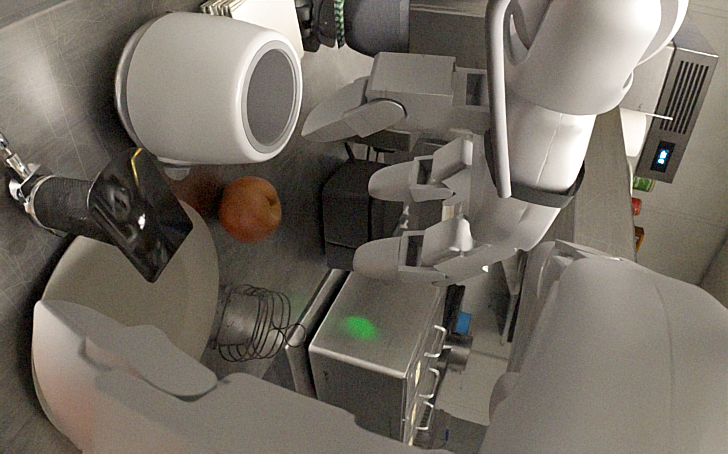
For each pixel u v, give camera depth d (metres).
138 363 0.072
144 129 0.371
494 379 3.971
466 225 0.253
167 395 0.066
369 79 0.201
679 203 2.657
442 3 1.936
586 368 0.055
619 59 0.143
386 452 0.065
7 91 0.291
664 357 0.054
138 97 0.356
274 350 0.832
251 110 0.441
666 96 1.721
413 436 1.243
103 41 0.361
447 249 0.242
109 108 0.387
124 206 0.258
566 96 0.158
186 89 0.344
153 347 0.079
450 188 0.288
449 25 1.872
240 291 0.679
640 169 1.951
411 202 2.495
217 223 0.589
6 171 0.305
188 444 0.057
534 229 0.208
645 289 0.074
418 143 2.258
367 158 1.068
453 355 3.780
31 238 0.338
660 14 0.130
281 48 0.382
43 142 0.331
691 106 1.703
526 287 0.640
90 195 0.237
